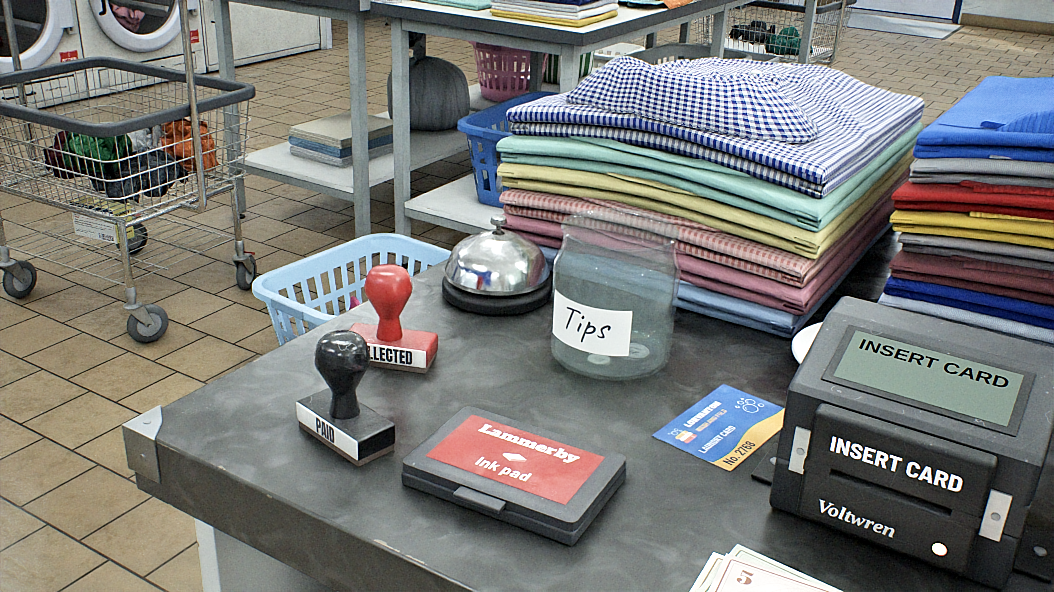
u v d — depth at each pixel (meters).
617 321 0.633
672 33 7.859
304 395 0.631
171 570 2.049
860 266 0.859
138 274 3.360
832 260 0.758
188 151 3.063
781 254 0.704
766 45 5.158
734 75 0.864
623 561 0.498
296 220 3.870
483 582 0.481
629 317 0.632
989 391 0.485
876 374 0.503
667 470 0.571
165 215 3.865
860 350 0.517
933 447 0.465
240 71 6.113
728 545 0.513
